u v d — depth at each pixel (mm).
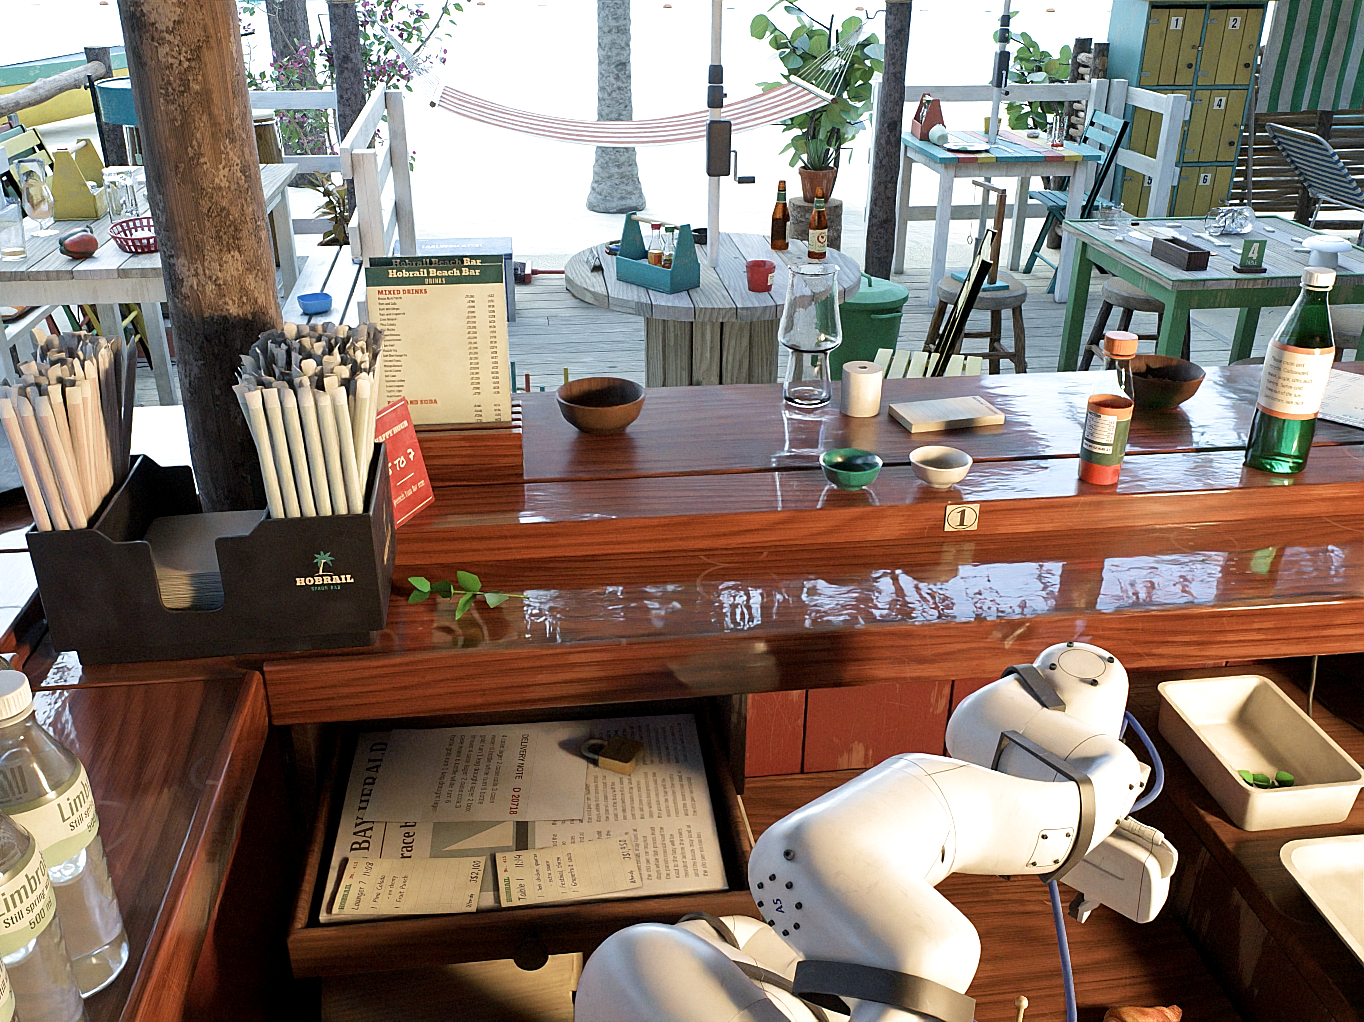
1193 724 1475
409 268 1312
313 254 4455
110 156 6038
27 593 1114
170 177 1093
